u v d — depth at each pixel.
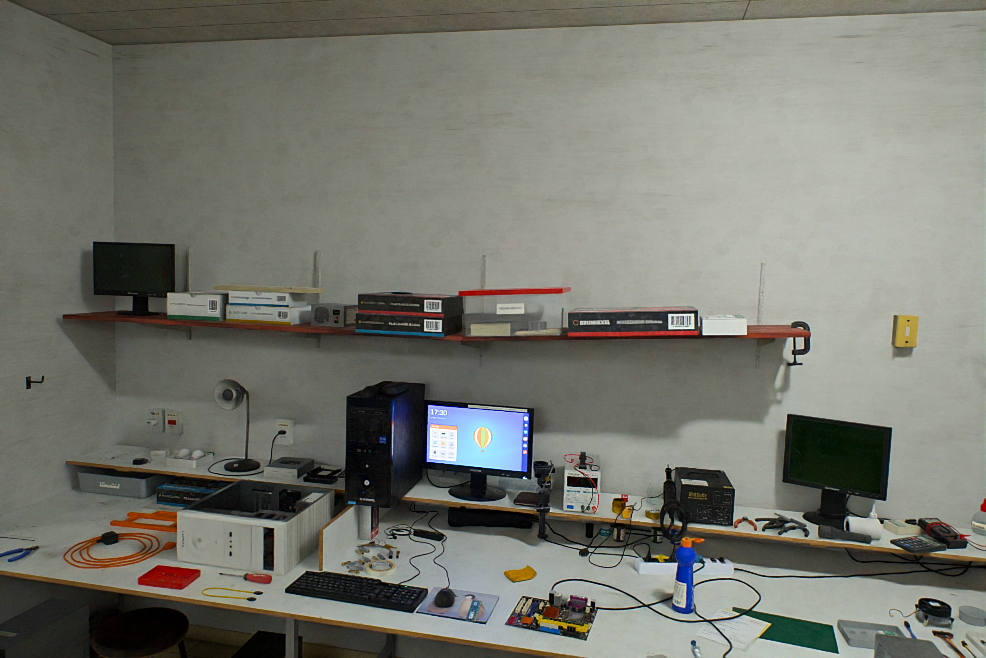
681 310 2.430
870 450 2.554
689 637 2.079
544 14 2.726
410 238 3.068
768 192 2.741
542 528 2.668
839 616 2.239
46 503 3.016
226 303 3.028
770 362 2.786
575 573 2.493
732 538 2.868
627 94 2.828
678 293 2.843
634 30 2.804
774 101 2.712
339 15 2.811
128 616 2.653
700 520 2.589
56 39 3.005
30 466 2.986
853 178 2.673
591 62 2.849
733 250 2.785
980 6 2.506
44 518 2.845
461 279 3.033
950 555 2.391
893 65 2.616
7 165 2.807
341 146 3.105
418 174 3.039
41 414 3.028
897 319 2.626
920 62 2.596
